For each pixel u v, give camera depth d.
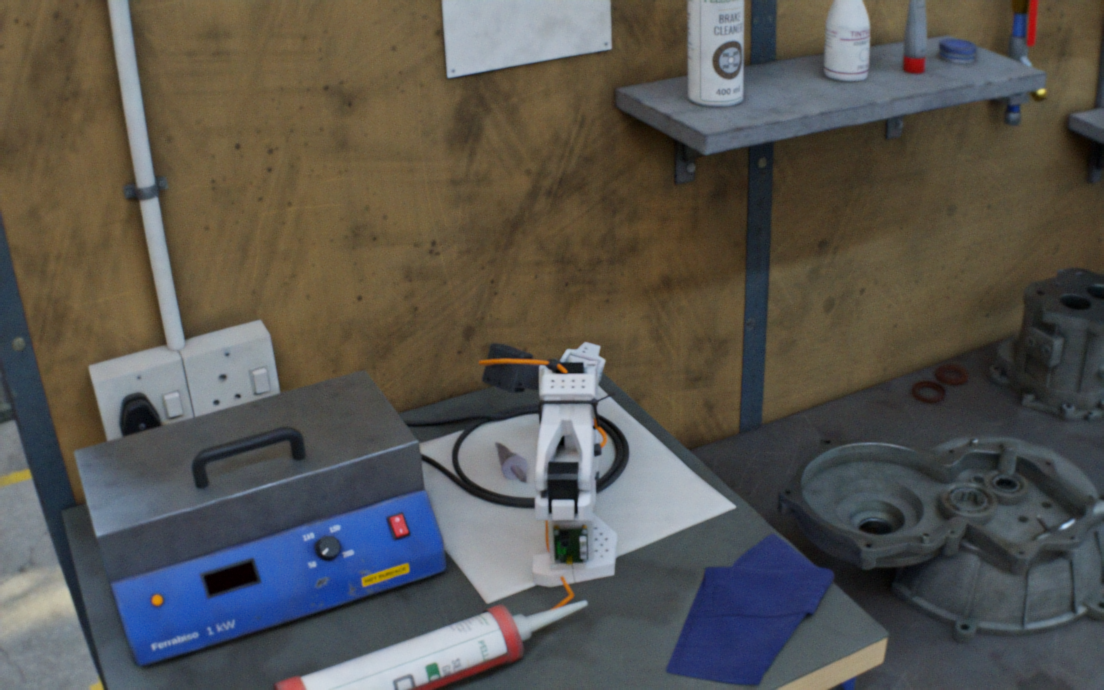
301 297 1.407
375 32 1.308
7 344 1.257
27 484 3.156
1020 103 1.749
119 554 1.103
